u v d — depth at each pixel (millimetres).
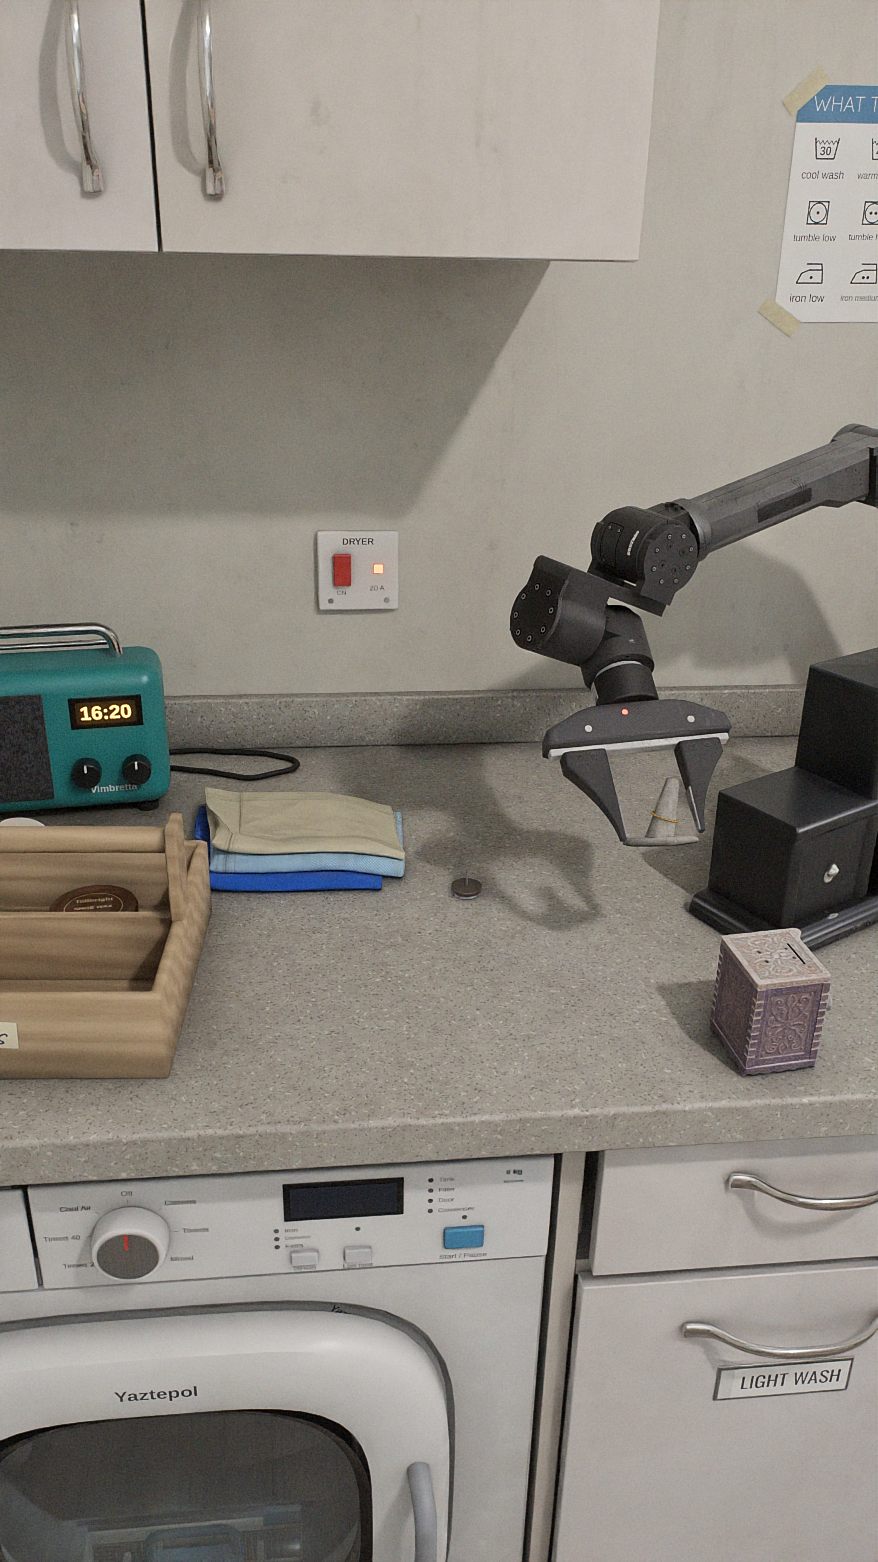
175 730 1370
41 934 947
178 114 848
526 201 895
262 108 851
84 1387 914
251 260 1188
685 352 1269
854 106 1184
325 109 856
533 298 1230
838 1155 928
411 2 833
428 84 856
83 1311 940
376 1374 945
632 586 982
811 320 1267
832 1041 931
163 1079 875
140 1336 928
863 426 1124
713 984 995
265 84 845
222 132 855
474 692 1397
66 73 830
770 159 1198
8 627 1164
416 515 1313
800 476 1040
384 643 1373
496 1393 1031
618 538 988
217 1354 922
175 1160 834
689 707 981
